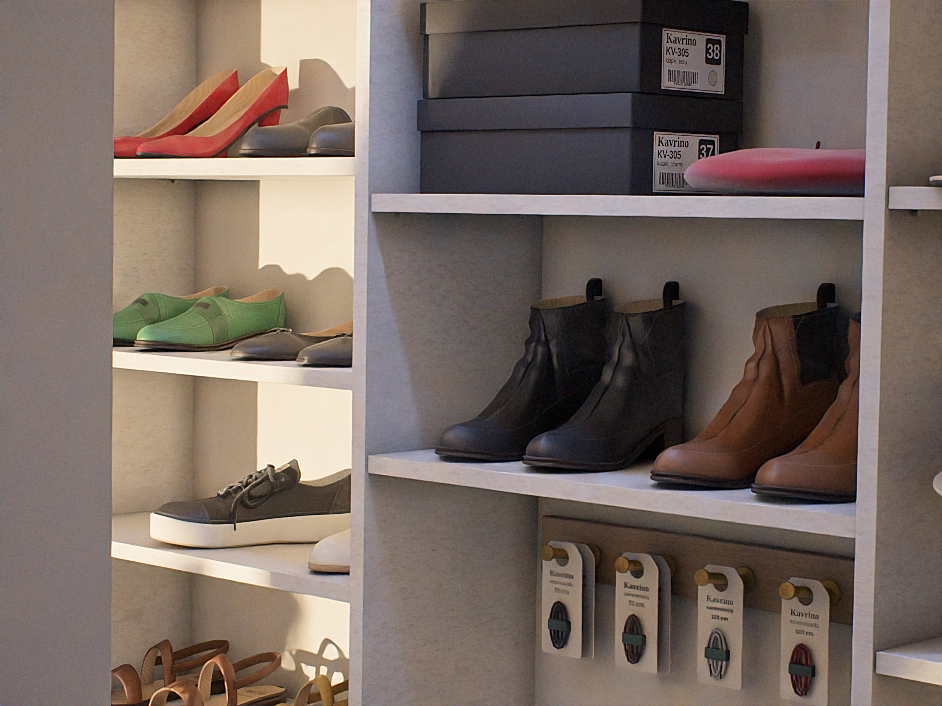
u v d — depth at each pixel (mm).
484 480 2318
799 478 2078
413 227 2474
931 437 2039
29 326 916
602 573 2565
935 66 2009
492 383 2583
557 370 2475
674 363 2423
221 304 2821
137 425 3029
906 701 2032
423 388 2500
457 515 2552
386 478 2465
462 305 2539
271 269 2974
